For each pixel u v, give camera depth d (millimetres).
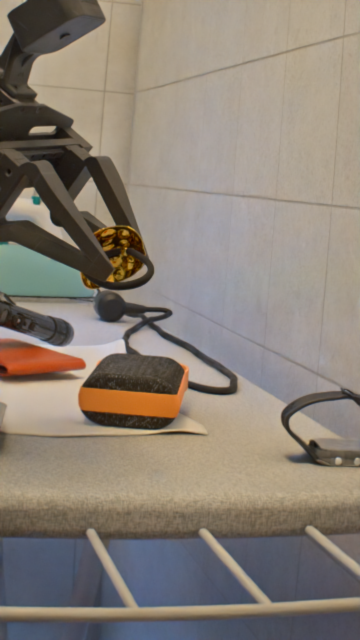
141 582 1547
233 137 1272
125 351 1135
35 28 653
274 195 1120
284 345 1057
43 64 1793
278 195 1108
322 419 949
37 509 598
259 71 1197
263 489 651
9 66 670
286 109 1104
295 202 1060
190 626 1287
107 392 781
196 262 1384
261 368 1116
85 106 1814
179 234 1476
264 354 1111
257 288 1149
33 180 627
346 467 718
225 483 659
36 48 671
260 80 1192
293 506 641
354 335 900
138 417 781
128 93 1834
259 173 1171
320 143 1008
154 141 1662
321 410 953
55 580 1807
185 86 1506
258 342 1132
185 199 1460
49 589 1804
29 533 598
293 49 1097
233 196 1255
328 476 691
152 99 1698
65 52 1803
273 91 1147
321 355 965
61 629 1810
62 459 683
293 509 641
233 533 631
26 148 669
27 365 924
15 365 916
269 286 1113
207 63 1406
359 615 832
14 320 981
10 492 600
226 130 1301
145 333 1300
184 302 1426
